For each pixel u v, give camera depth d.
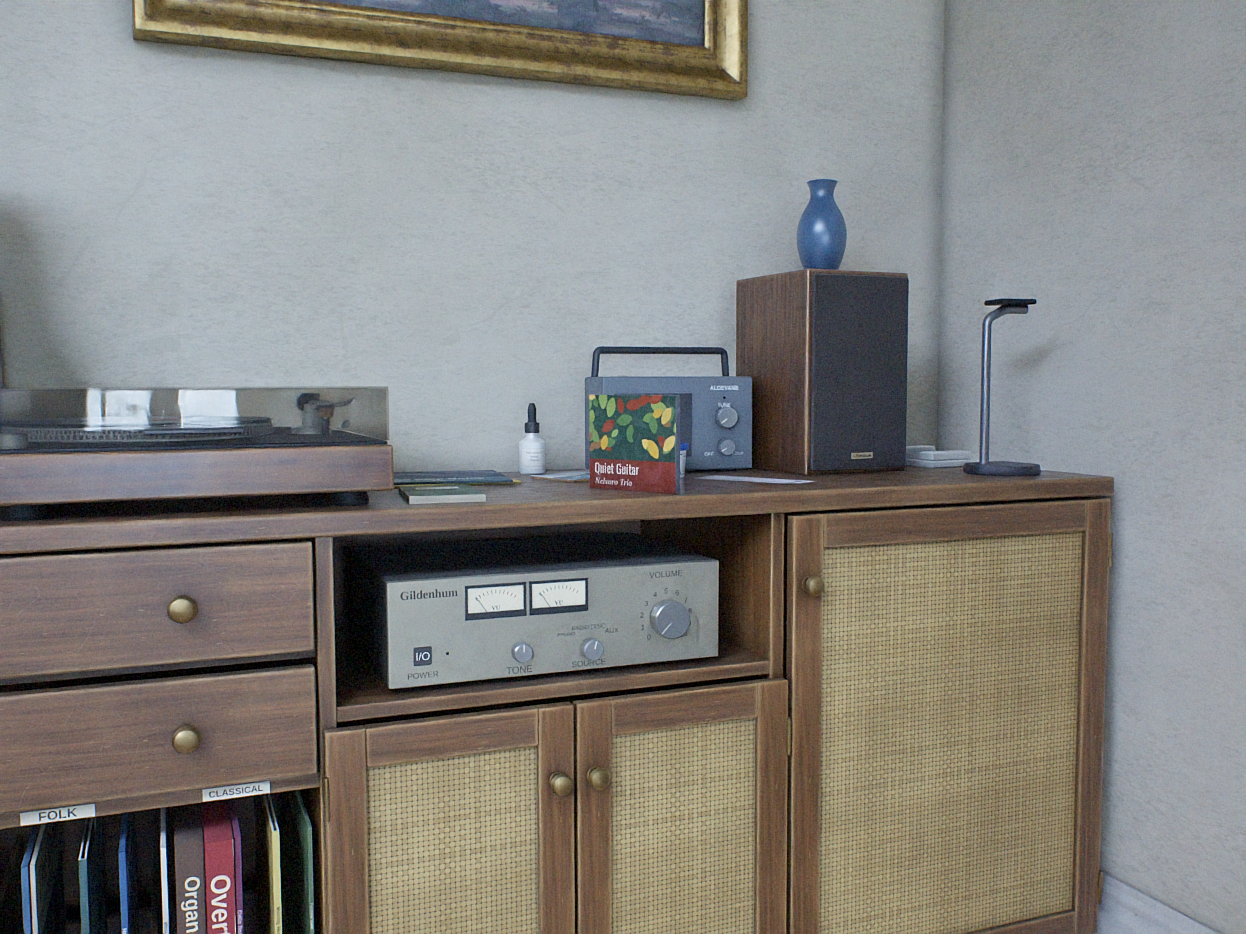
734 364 1.953
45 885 1.279
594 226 1.840
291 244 1.666
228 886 1.259
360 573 1.502
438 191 1.741
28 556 1.138
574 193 1.823
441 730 1.300
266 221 1.651
